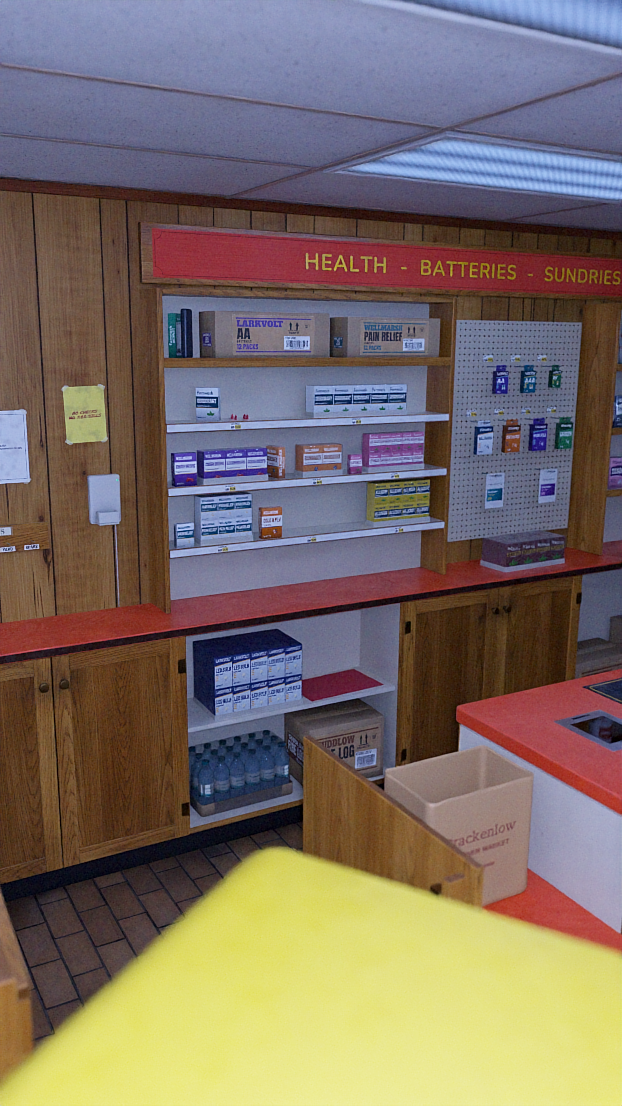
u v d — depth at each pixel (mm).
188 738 3611
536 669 4034
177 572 3447
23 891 3133
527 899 2092
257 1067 708
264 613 3302
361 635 3905
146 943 2904
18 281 2983
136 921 3014
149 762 3205
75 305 3085
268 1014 763
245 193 3131
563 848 2108
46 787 3034
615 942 1944
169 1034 739
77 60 1669
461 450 3967
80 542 3255
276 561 3644
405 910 905
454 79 1773
